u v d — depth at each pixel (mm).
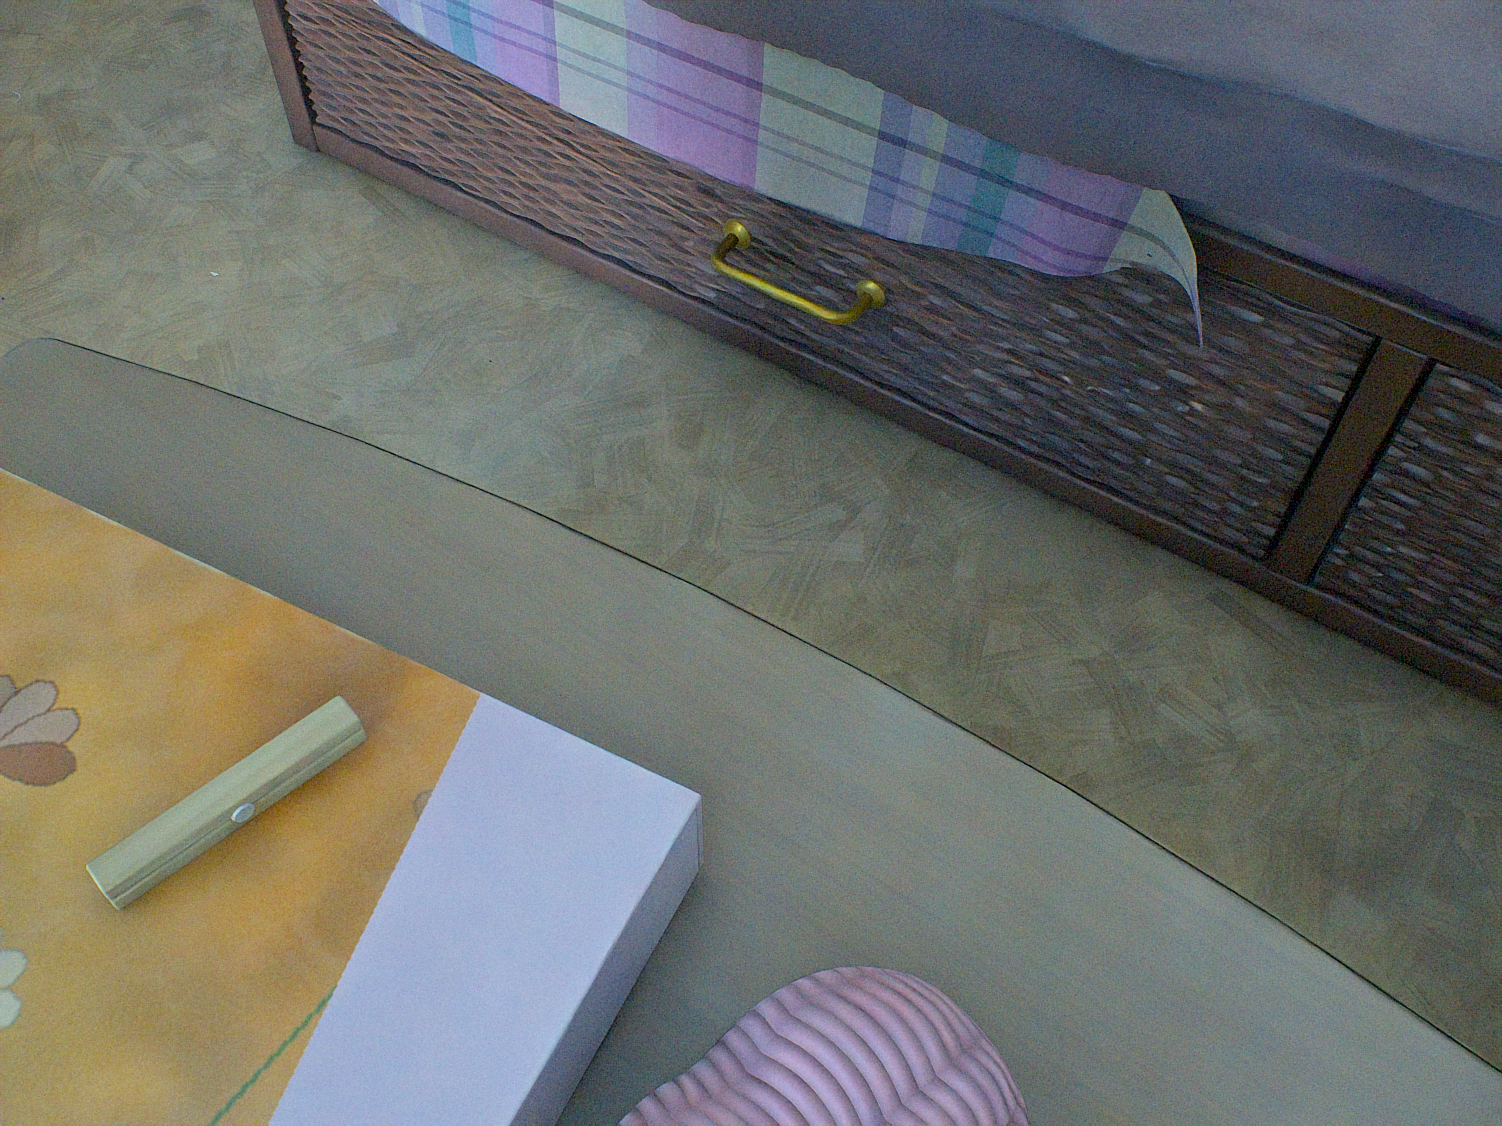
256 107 1293
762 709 438
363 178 1237
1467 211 715
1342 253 753
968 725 922
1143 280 854
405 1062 330
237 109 1291
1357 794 895
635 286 1132
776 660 448
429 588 463
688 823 370
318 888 355
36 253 1177
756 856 409
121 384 515
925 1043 325
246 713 384
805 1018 333
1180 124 768
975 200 870
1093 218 832
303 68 1194
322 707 372
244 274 1164
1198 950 394
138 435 501
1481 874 864
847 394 1078
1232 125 756
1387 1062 376
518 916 351
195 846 356
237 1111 324
